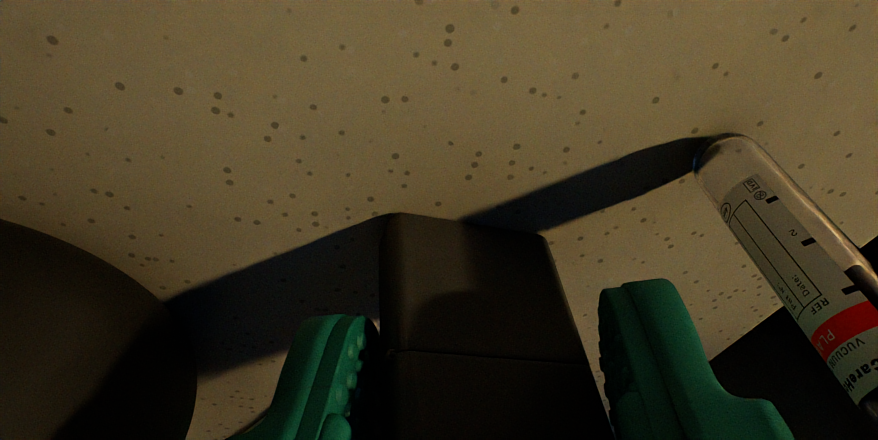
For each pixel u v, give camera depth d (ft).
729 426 0.175
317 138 0.301
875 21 0.280
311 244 0.363
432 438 0.234
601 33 0.270
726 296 0.464
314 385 0.235
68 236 0.336
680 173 0.348
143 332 0.333
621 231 0.385
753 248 0.269
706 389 0.190
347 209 0.343
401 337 0.272
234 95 0.276
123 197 0.318
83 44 0.248
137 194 0.317
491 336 0.290
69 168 0.298
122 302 0.327
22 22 0.238
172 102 0.275
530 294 0.324
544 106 0.300
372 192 0.334
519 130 0.310
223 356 0.455
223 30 0.250
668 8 0.264
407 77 0.278
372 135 0.303
